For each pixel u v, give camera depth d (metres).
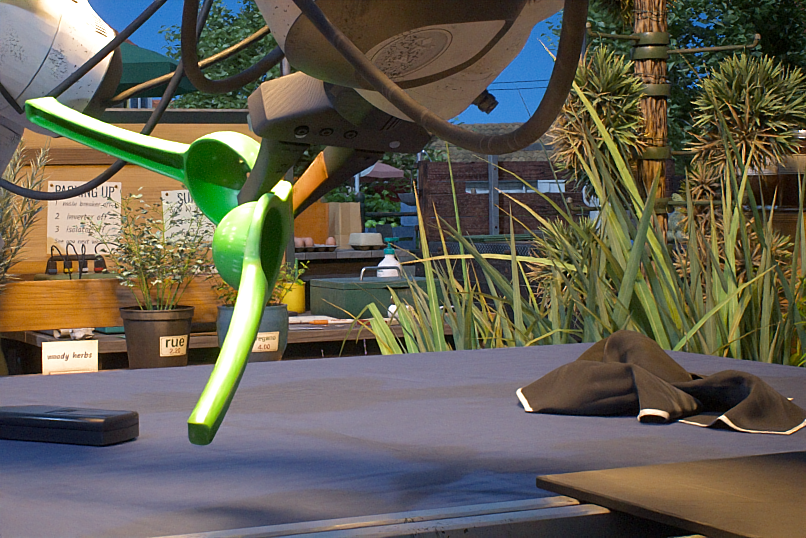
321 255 6.688
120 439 1.264
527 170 9.164
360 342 4.163
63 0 1.154
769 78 2.764
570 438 1.259
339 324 4.231
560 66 0.434
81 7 1.170
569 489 0.798
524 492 1.036
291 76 0.851
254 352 2.632
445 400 1.501
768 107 2.699
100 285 2.718
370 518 0.756
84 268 4.355
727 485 0.791
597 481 0.808
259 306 0.850
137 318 2.568
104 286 2.721
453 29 0.679
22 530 0.943
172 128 4.659
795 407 1.328
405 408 1.450
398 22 0.658
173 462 1.175
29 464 1.177
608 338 1.460
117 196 4.595
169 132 4.655
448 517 0.762
